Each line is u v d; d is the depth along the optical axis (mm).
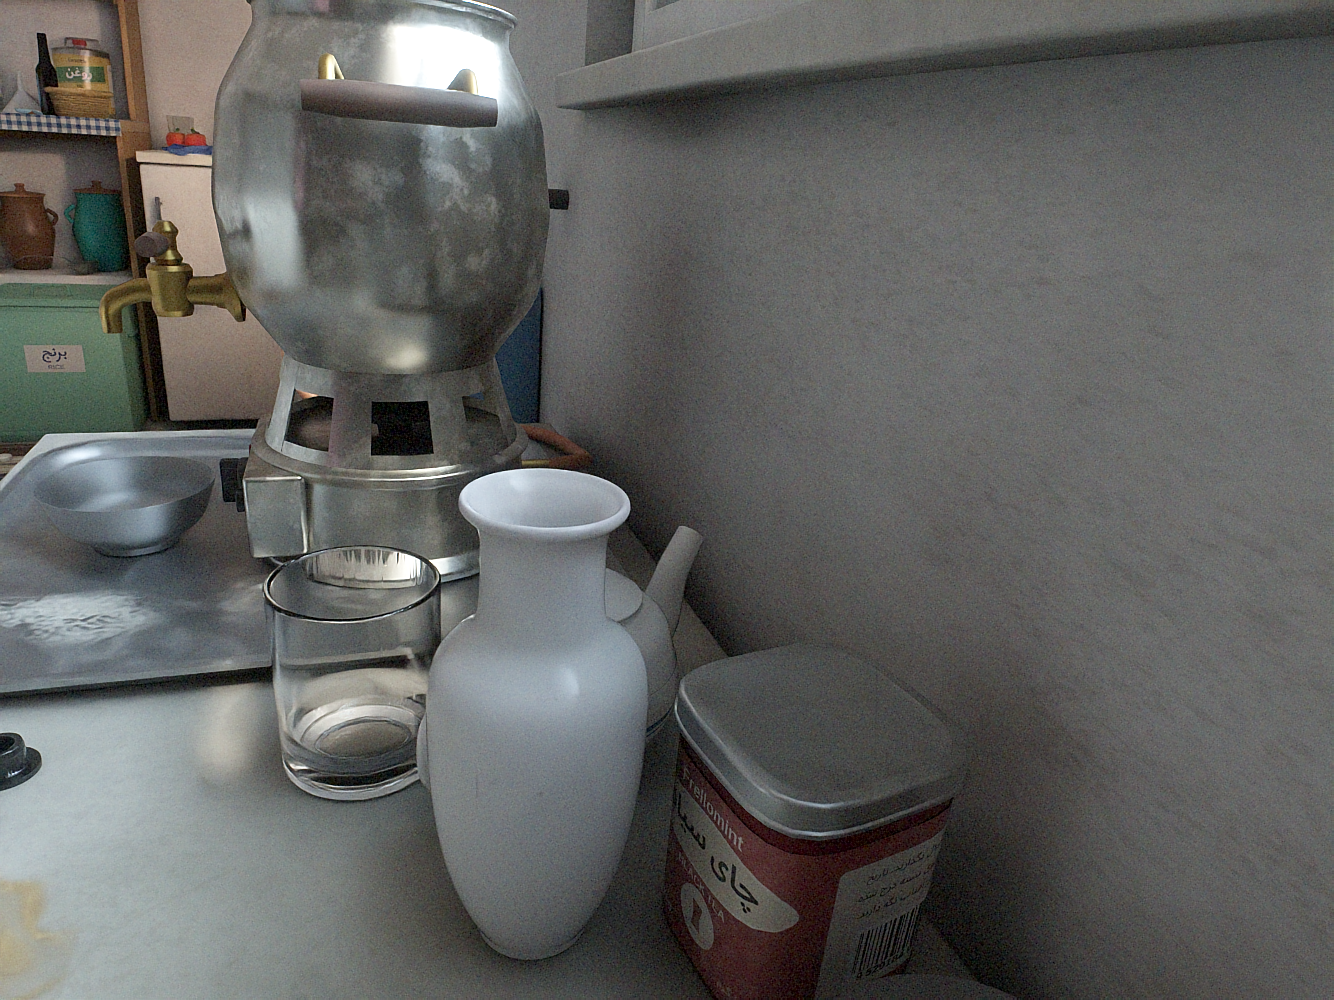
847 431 439
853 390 431
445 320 535
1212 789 256
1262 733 240
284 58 475
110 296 544
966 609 359
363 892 345
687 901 321
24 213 2687
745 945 289
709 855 301
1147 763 278
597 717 273
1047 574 316
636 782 302
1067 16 255
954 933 376
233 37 2833
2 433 2490
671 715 477
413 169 487
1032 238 313
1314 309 221
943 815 293
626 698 282
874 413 415
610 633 293
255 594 555
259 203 492
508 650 273
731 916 292
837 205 436
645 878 365
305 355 555
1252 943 245
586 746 272
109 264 2821
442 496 582
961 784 289
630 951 330
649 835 389
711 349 595
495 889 292
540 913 298
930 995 243
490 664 273
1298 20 201
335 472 557
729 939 296
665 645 404
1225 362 246
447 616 551
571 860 289
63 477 602
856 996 245
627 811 302
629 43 862
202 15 2781
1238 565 245
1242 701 246
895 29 334
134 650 484
